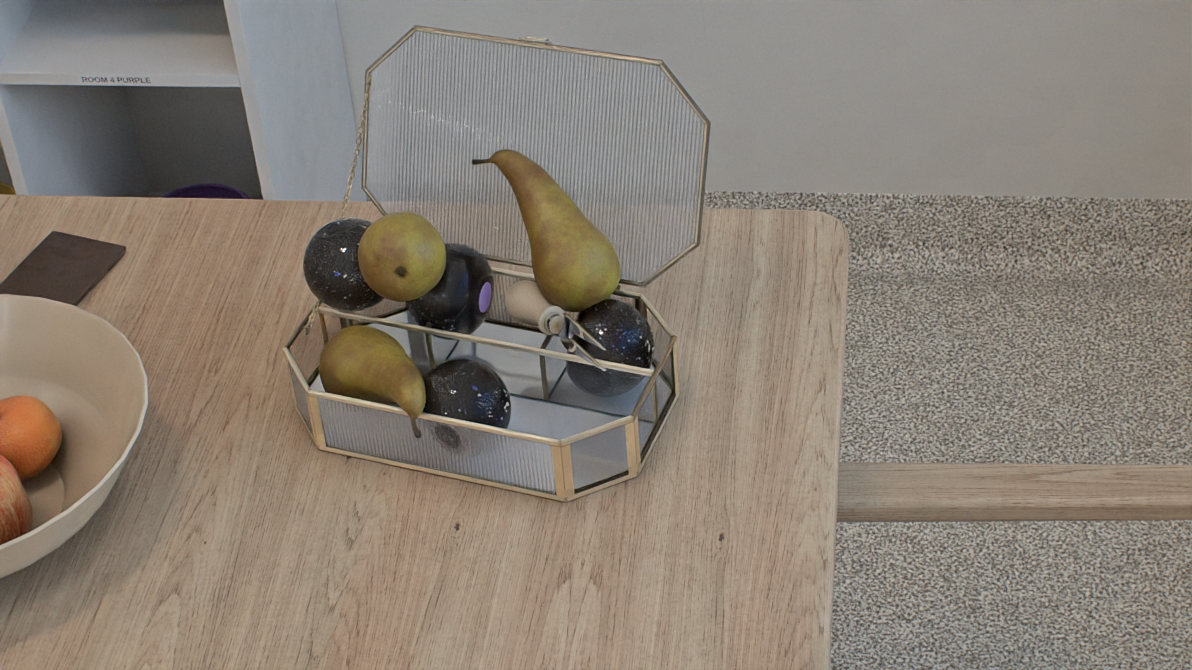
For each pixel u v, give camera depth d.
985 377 2.671
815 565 1.387
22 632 1.388
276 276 1.666
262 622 1.380
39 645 1.378
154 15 2.492
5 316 1.529
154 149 2.892
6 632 1.389
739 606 1.363
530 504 1.449
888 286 2.824
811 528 1.413
